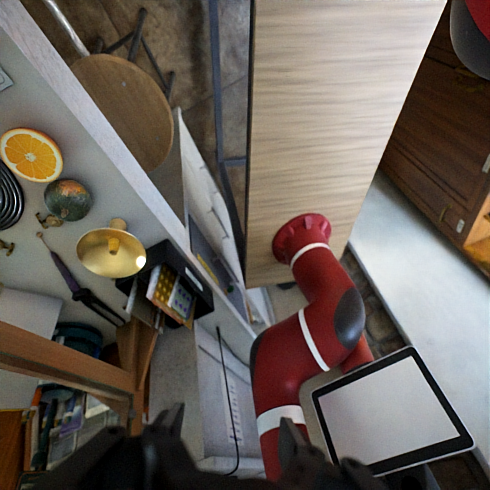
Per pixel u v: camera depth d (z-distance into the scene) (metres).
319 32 0.461
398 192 1.614
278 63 0.479
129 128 0.734
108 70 0.634
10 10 0.356
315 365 0.535
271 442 0.484
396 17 0.473
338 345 0.518
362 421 0.514
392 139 1.485
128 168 0.527
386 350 1.268
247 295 1.350
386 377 0.523
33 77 0.350
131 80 0.658
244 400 1.057
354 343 0.531
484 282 1.177
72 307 0.684
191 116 1.395
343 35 0.472
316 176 0.680
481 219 1.107
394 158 1.541
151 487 0.095
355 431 0.514
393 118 0.613
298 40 0.462
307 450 0.123
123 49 1.139
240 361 1.189
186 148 1.153
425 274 1.290
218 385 0.862
